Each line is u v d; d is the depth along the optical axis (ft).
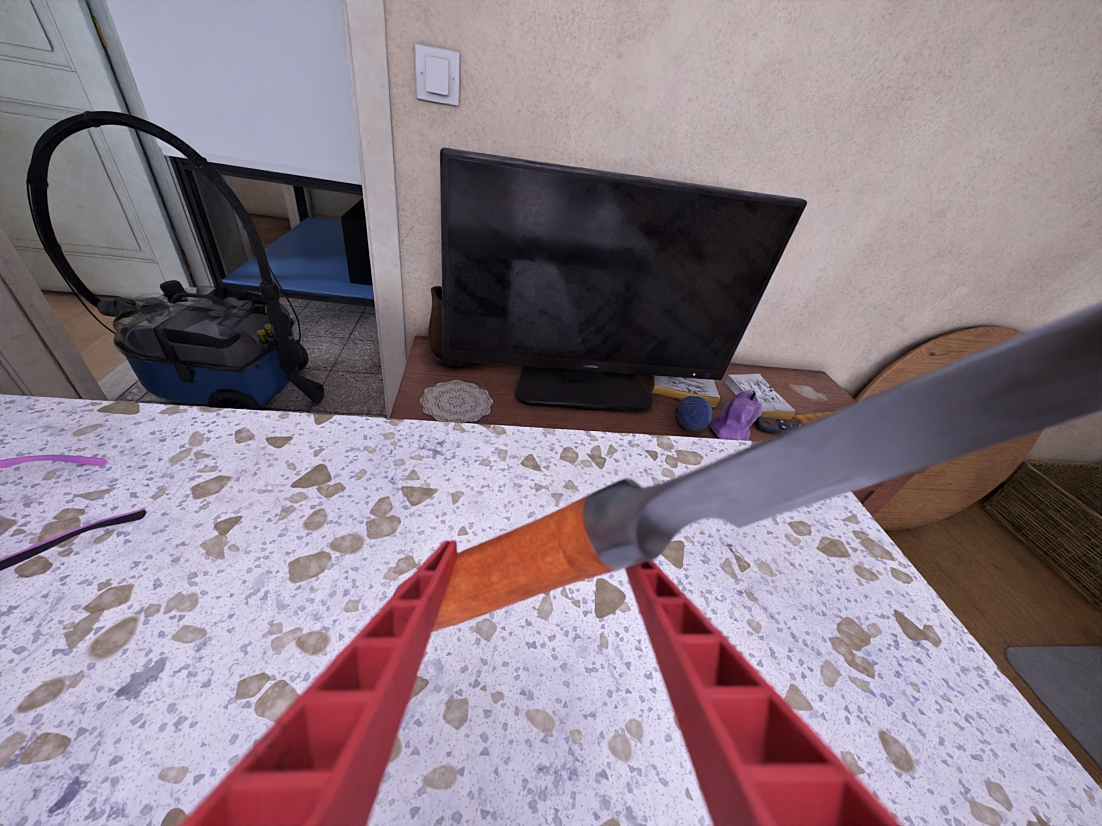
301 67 5.019
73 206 6.279
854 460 0.293
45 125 5.693
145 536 1.308
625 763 1.042
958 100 3.200
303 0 4.680
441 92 2.860
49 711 0.967
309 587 1.258
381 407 5.957
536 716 1.090
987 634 4.556
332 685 0.265
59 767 0.901
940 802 1.080
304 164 5.617
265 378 5.224
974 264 4.046
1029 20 2.946
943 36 2.957
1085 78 3.187
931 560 5.248
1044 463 5.755
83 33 5.207
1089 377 0.230
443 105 2.954
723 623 1.361
